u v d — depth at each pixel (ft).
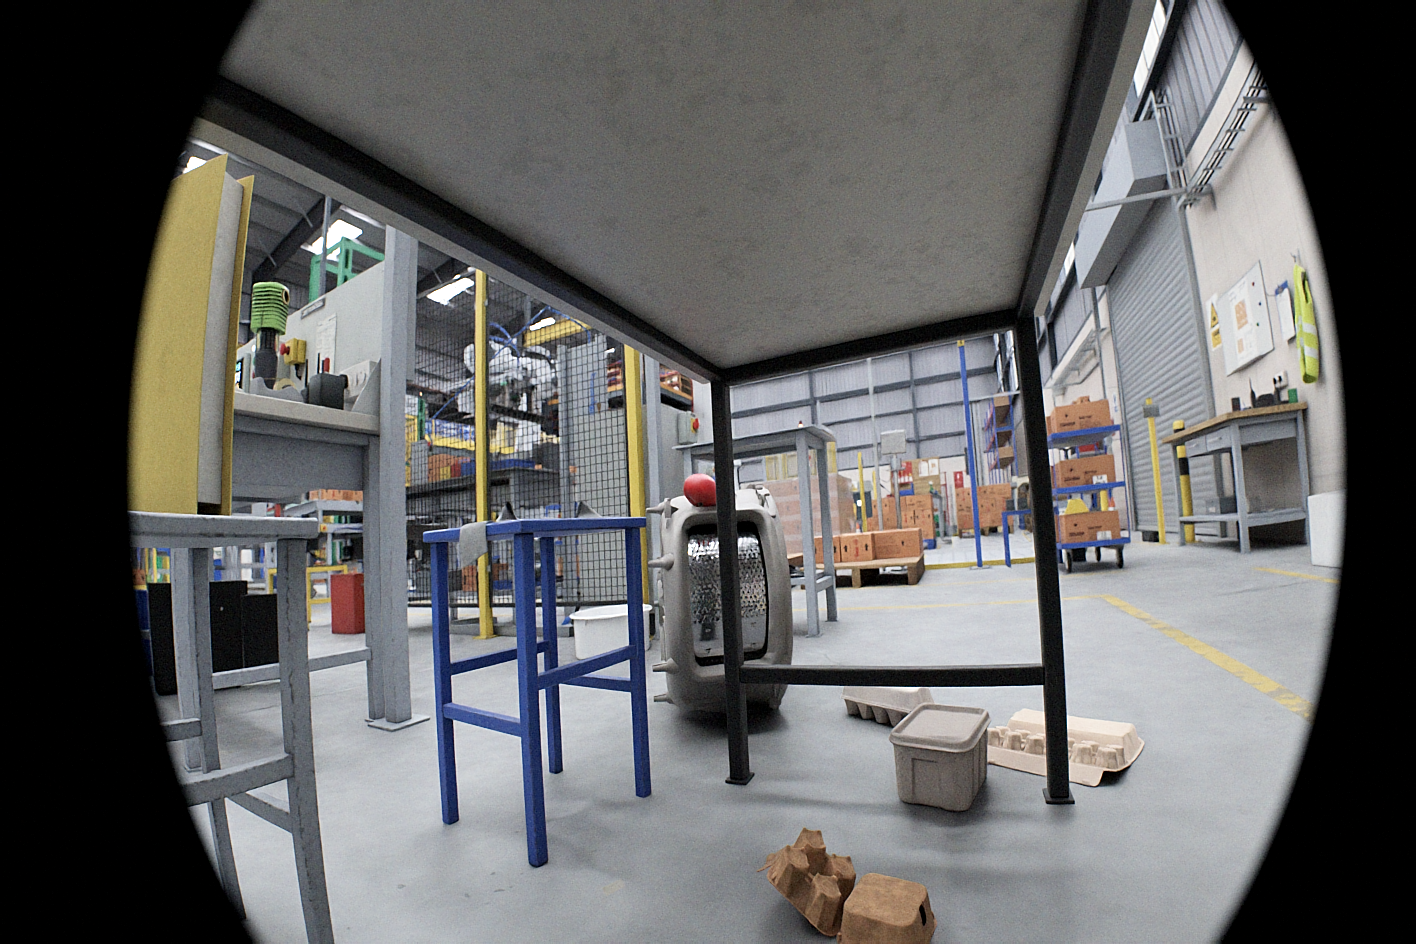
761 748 4.213
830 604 9.722
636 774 3.548
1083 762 3.104
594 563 10.320
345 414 5.168
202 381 1.569
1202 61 14.679
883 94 1.471
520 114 1.423
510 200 1.790
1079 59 1.289
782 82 1.412
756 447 10.119
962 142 1.682
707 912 2.332
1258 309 12.948
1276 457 12.738
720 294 2.671
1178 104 17.239
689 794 3.526
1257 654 4.546
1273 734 2.928
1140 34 1.226
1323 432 10.198
